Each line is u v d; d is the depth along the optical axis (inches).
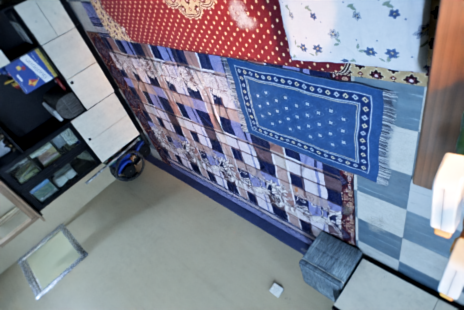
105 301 128.68
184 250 135.80
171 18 56.14
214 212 146.42
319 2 29.68
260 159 102.39
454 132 20.16
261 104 82.35
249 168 112.30
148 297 124.47
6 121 138.07
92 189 177.88
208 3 47.07
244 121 93.57
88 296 132.74
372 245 90.87
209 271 125.11
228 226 138.36
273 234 128.45
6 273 155.99
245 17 43.81
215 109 101.00
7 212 150.41
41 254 158.78
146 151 182.24
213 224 141.52
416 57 28.70
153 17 59.87
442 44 17.34
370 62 31.70
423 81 32.87
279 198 111.61
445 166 12.88
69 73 133.44
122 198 172.17
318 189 90.57
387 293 85.69
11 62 118.73
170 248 138.68
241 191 131.59
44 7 120.13
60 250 157.04
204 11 48.85
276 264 119.20
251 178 116.58
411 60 29.01
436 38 17.36
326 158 78.62
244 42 47.34
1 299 144.91
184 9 51.94
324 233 102.46
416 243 76.91
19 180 137.45
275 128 85.09
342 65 38.26
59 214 168.80
